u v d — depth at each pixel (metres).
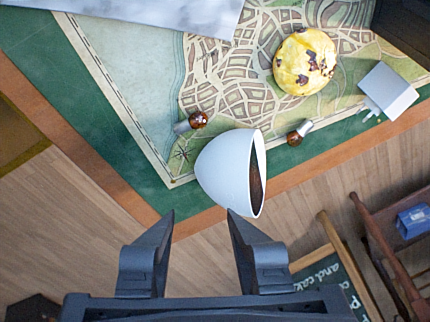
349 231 1.865
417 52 0.321
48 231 1.420
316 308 0.167
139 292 0.168
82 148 0.439
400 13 0.335
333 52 0.390
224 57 0.392
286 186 0.562
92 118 0.412
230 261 1.819
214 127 0.455
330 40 0.384
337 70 0.430
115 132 0.431
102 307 0.159
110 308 0.159
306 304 0.165
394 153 1.507
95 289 1.782
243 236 0.212
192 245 1.660
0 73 0.350
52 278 1.654
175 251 1.669
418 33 0.314
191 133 0.454
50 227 1.405
